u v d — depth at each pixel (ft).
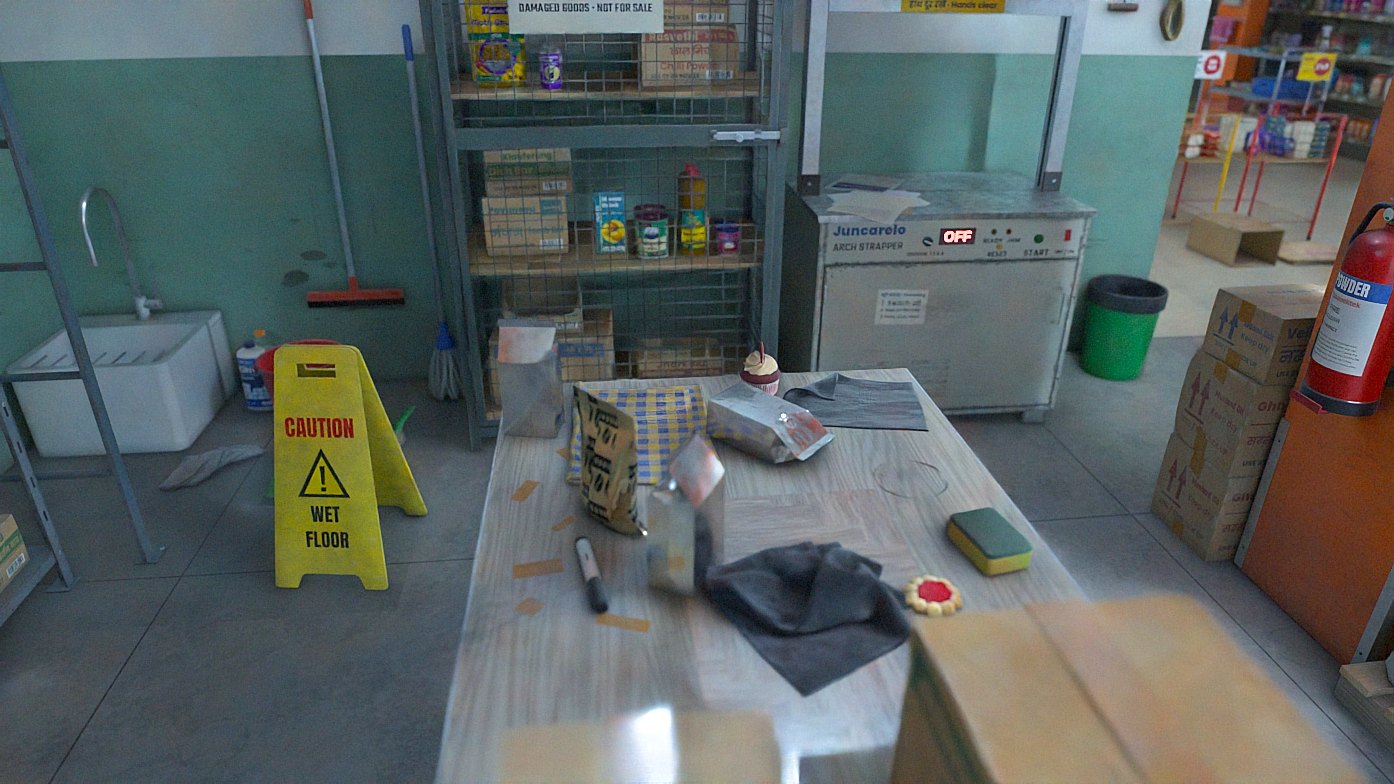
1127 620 2.259
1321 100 24.674
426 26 7.712
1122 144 11.041
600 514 3.739
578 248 9.518
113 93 9.362
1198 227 16.649
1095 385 11.279
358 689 6.425
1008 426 10.244
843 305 9.292
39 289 9.828
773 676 2.988
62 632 6.908
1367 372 5.900
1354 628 6.556
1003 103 10.629
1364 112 26.832
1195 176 23.103
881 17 10.022
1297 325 6.929
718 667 3.024
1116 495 8.910
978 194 9.728
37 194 6.379
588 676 2.985
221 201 9.997
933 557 3.607
